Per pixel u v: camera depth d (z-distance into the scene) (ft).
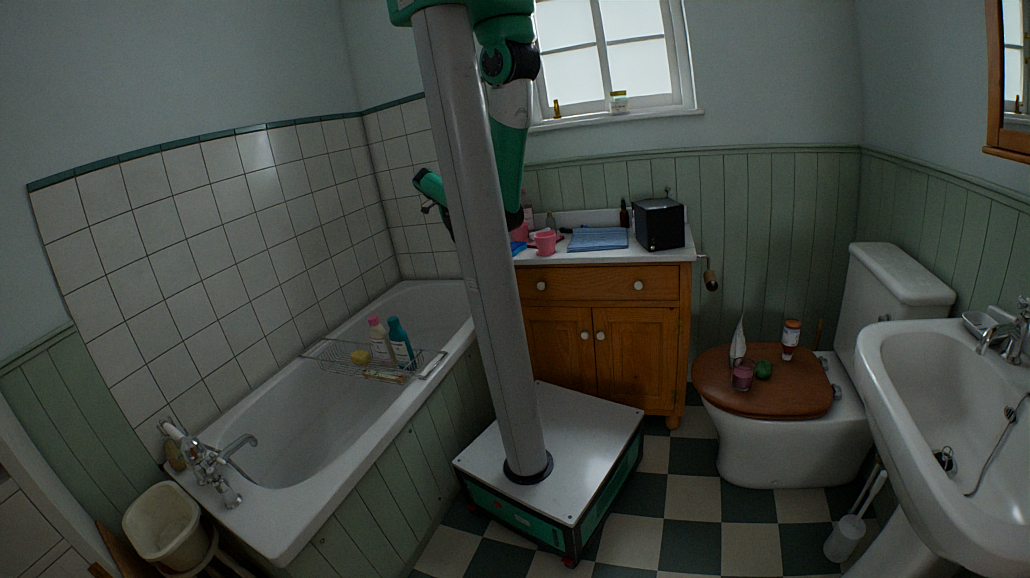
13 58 1.443
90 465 2.184
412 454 3.646
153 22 2.702
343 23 5.430
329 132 5.363
